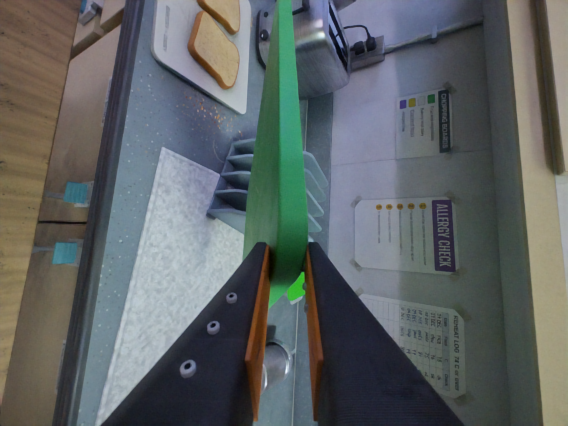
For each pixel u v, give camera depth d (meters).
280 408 0.708
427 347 0.644
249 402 0.052
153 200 0.381
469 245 0.636
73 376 0.295
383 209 0.752
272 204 0.098
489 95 0.650
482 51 0.689
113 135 0.339
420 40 0.764
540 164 0.352
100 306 0.319
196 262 0.450
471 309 0.614
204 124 0.480
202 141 0.475
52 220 0.470
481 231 0.628
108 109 0.358
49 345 0.398
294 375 0.782
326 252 0.797
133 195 0.358
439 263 0.660
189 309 0.434
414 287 0.682
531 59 0.376
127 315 0.343
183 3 0.430
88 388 0.305
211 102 0.497
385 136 0.785
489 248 0.615
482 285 0.611
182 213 0.426
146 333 0.366
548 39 0.356
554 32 0.353
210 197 0.484
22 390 0.422
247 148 0.534
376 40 0.807
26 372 0.425
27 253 0.239
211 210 0.459
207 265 0.473
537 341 0.327
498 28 0.564
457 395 0.601
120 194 0.343
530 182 0.355
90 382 0.307
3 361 0.224
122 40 0.373
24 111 0.239
